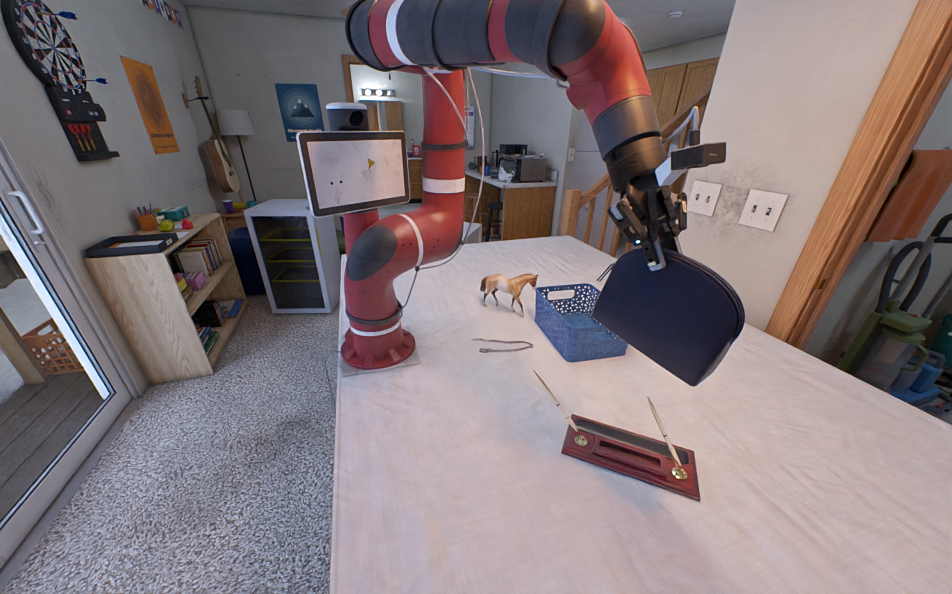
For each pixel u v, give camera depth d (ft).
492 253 5.887
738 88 3.811
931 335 7.539
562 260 5.603
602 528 1.871
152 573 4.051
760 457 2.281
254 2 11.121
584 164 11.469
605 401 2.735
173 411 6.330
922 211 4.604
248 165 13.853
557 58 1.385
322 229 9.022
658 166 1.527
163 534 4.436
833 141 3.129
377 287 2.725
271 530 4.488
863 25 2.858
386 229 2.531
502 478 2.132
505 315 3.965
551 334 3.439
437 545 1.789
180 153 9.672
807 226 3.394
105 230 6.368
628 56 1.515
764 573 1.687
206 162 11.369
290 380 7.118
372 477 2.132
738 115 3.848
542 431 2.462
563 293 4.497
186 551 4.261
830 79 3.093
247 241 10.131
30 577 4.007
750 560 1.737
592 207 7.598
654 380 2.966
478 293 4.480
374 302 2.823
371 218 2.673
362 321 2.920
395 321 3.090
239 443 5.707
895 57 2.688
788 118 3.421
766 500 2.018
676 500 2.014
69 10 6.251
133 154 7.529
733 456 2.286
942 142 4.774
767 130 3.604
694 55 15.532
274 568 4.105
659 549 1.780
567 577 1.666
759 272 3.860
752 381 2.963
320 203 2.393
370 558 1.734
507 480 2.120
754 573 1.687
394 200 2.817
